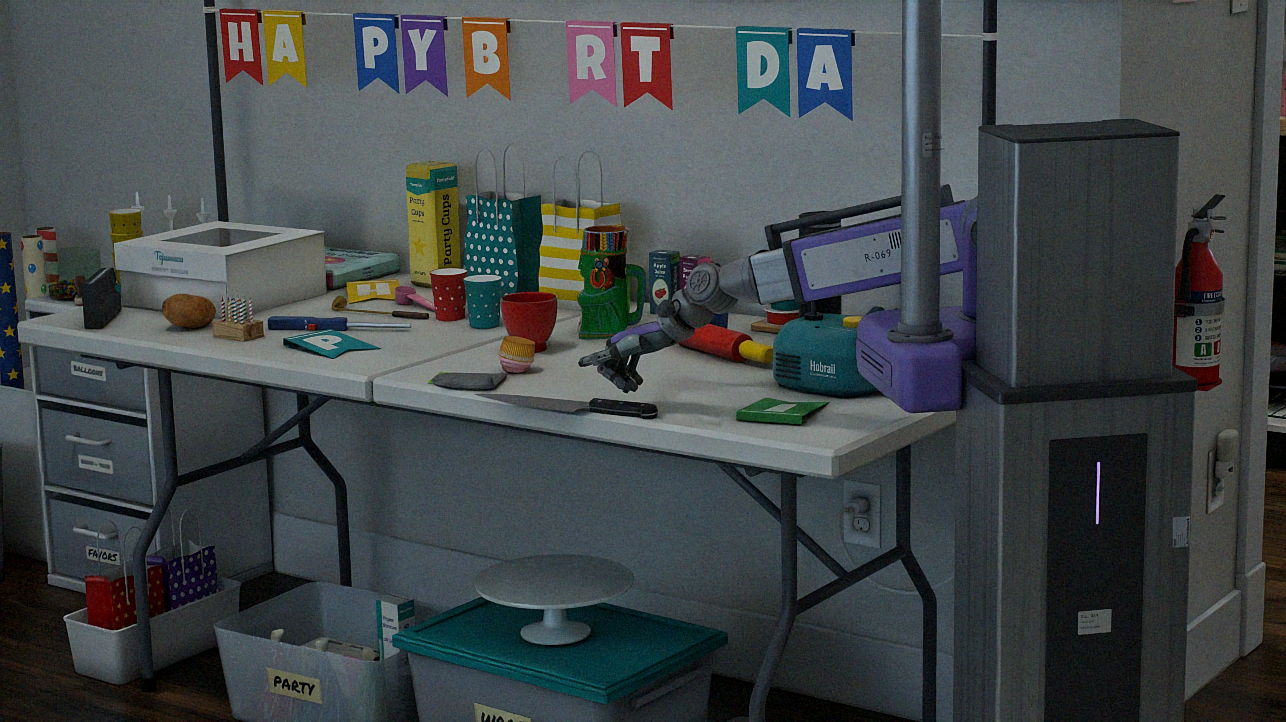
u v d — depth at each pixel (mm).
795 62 4078
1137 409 2885
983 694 2990
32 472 5185
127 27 5088
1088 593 2927
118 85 5144
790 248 3305
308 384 3871
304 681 4125
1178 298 3927
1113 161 2828
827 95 3757
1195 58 3974
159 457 4802
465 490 4762
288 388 3913
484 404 3644
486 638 3934
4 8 5304
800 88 3784
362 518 4959
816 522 4251
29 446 5169
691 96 4226
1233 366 4305
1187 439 2907
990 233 2916
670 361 3854
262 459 5059
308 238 4443
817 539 4257
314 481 5025
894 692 4204
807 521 4263
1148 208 2850
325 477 5002
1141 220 2852
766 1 4088
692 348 3949
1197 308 3905
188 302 4171
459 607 4082
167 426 4380
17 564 5229
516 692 3814
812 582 4284
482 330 4134
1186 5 3913
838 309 3851
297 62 4451
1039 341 2863
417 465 4829
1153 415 2891
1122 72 3722
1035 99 3815
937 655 4132
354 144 4752
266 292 4354
